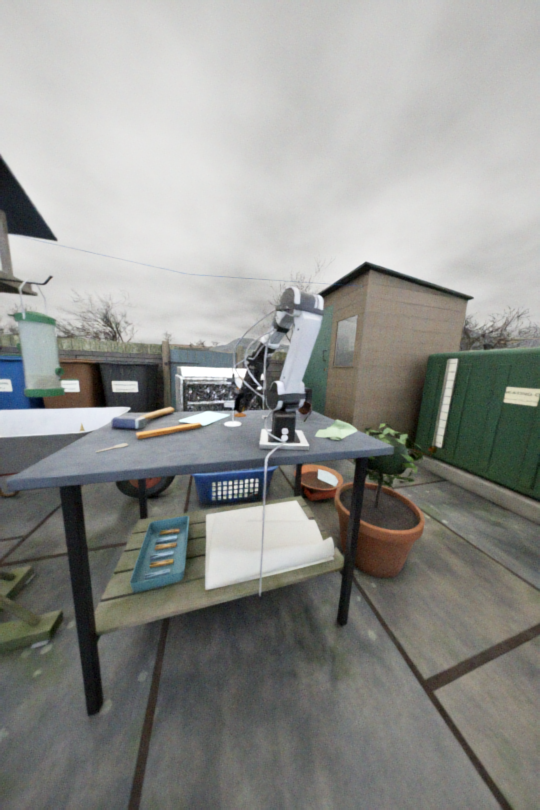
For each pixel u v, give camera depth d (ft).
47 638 2.178
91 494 4.608
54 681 1.911
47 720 1.703
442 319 7.059
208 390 5.880
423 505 4.668
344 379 7.159
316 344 9.063
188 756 1.570
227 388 6.102
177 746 1.609
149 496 4.512
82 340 8.549
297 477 3.621
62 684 1.895
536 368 4.351
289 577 2.244
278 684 1.944
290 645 2.221
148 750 1.591
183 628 2.330
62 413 4.630
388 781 1.503
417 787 1.486
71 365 7.003
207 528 2.870
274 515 3.160
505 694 1.937
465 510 4.551
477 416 5.312
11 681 1.901
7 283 1.852
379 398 6.881
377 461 2.902
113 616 1.841
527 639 2.354
